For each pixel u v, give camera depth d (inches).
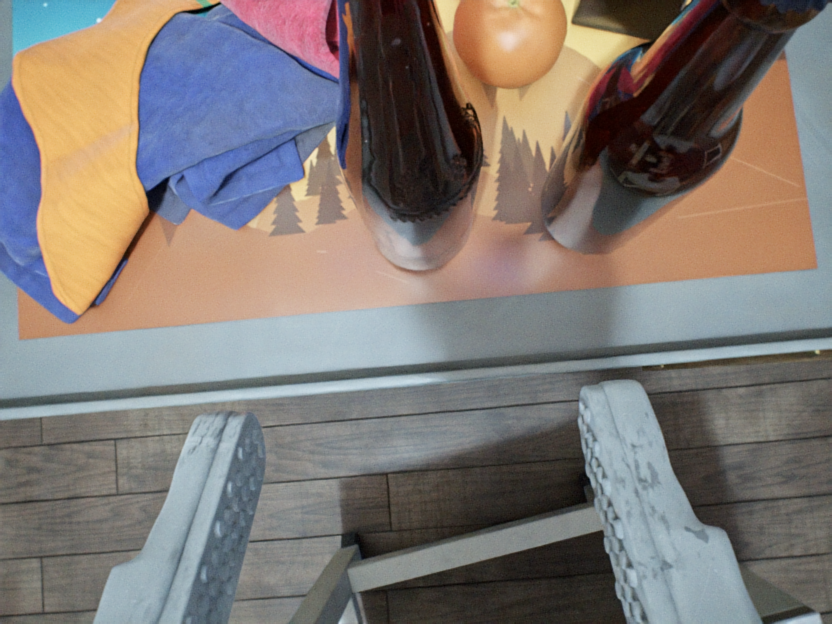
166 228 15.39
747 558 43.89
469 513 44.85
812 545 43.81
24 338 15.27
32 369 15.23
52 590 45.41
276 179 15.07
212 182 14.16
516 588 44.28
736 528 44.10
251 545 45.19
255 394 14.19
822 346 13.84
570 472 44.84
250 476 4.99
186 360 15.11
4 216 14.16
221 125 13.87
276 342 15.07
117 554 45.47
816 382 44.77
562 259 14.97
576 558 44.31
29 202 14.44
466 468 45.13
